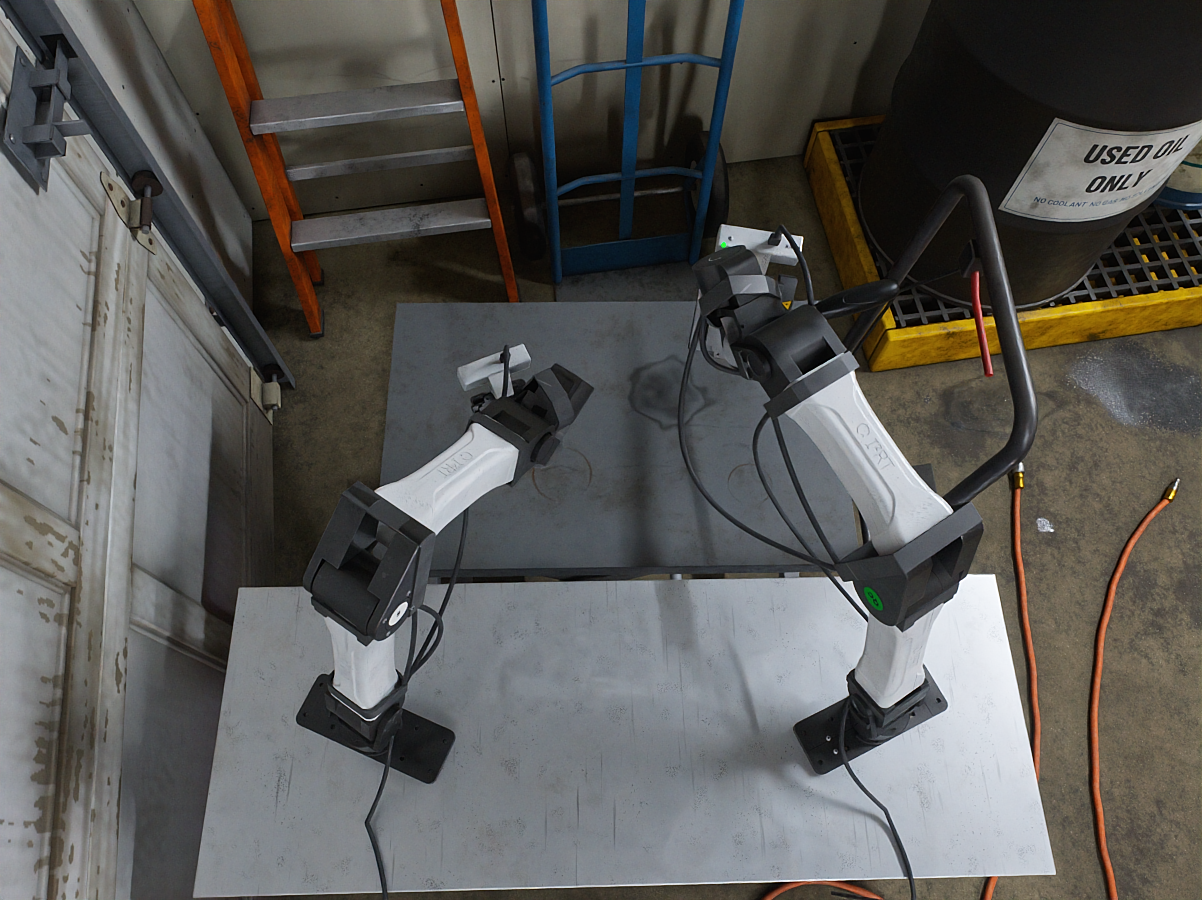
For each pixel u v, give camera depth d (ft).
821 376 2.675
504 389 3.437
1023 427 3.235
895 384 6.847
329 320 6.995
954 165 5.627
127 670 3.973
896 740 3.795
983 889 5.427
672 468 4.387
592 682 3.872
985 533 6.365
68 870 3.235
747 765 3.743
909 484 2.624
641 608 4.009
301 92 6.257
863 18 6.497
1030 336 6.762
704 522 4.275
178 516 4.771
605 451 4.418
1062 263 6.070
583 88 6.652
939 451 6.622
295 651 3.904
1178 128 4.953
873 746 3.752
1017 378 3.275
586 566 4.176
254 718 3.787
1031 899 5.409
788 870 3.582
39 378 3.605
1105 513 6.443
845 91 7.133
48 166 3.832
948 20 5.140
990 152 5.369
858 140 7.205
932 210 3.959
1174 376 6.918
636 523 4.267
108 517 3.917
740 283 2.788
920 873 3.586
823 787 3.713
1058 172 5.261
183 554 4.763
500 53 6.240
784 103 7.140
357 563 2.743
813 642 3.959
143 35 5.533
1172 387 6.878
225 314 5.875
